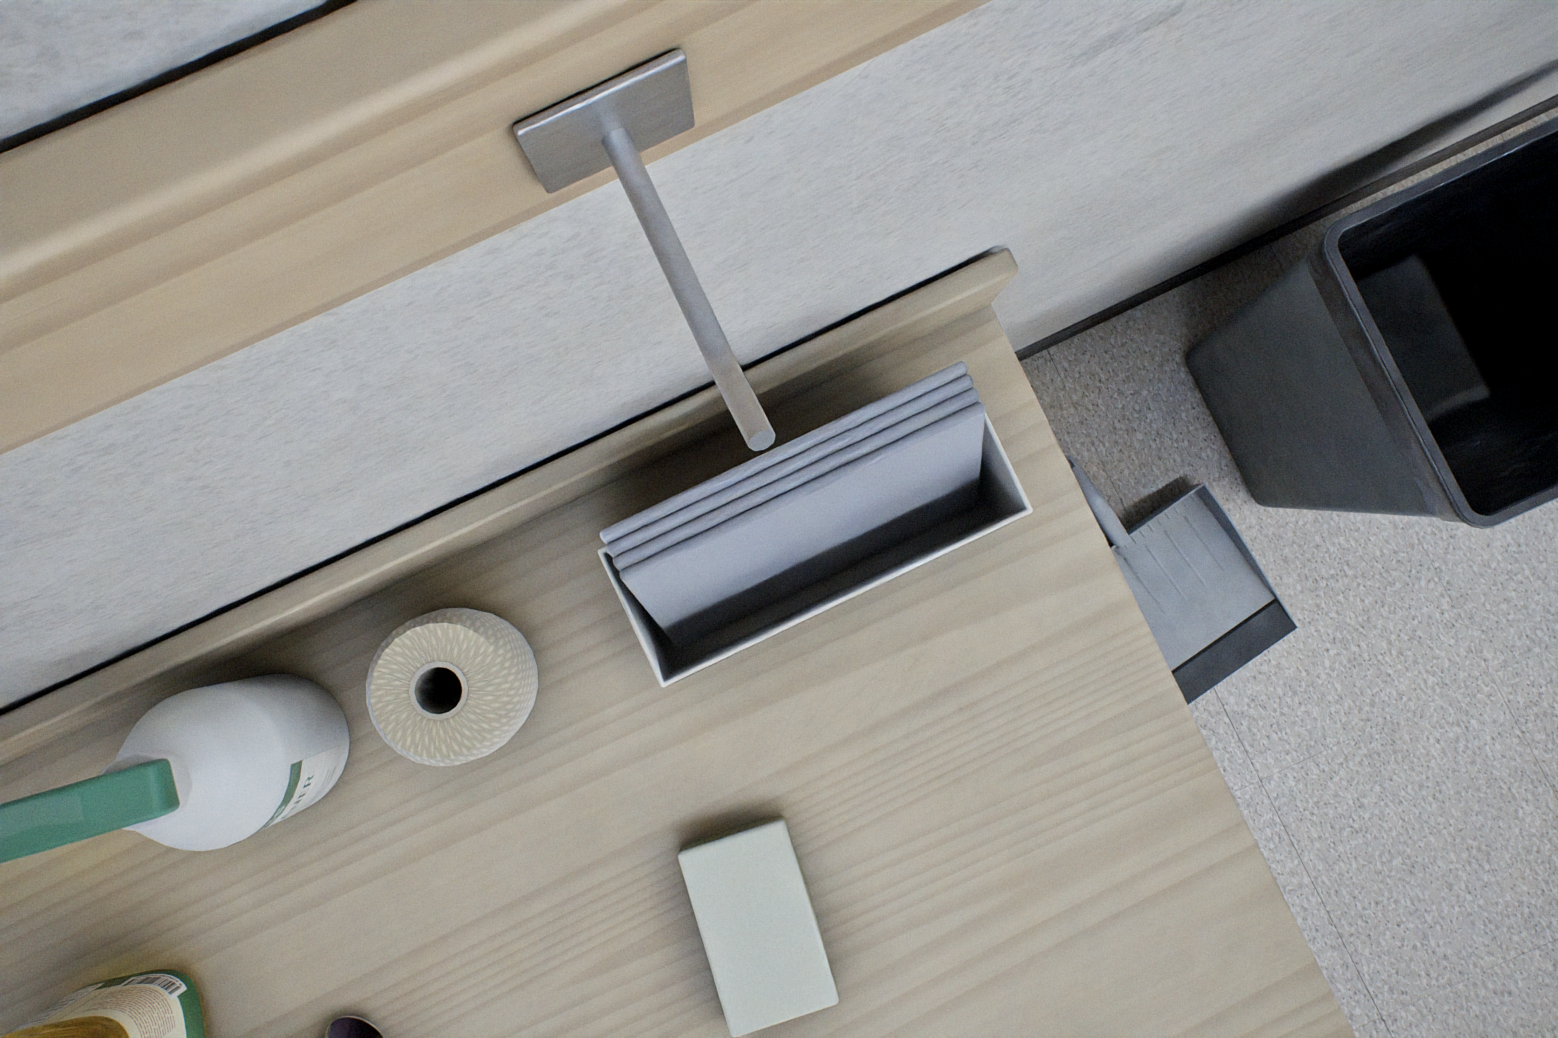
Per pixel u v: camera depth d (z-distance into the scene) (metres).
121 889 0.910
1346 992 1.797
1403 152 1.538
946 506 0.885
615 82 0.264
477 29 0.235
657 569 0.758
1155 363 1.835
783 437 0.925
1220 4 0.530
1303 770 1.810
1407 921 1.802
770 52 0.290
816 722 0.916
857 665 0.918
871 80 0.419
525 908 0.910
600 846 0.912
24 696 0.820
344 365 0.456
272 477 0.563
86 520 0.501
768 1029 0.907
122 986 0.862
